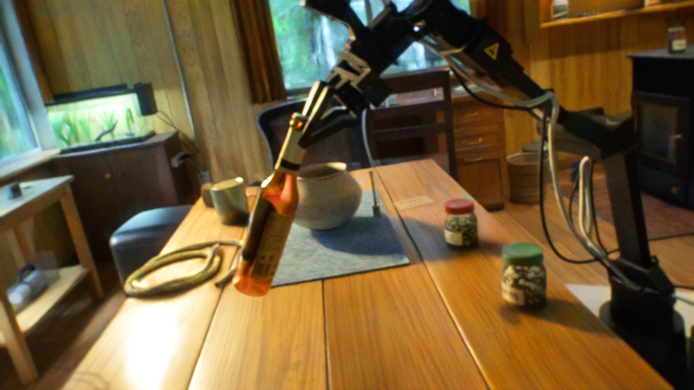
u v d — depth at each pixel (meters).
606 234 2.514
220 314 0.813
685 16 3.321
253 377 0.643
